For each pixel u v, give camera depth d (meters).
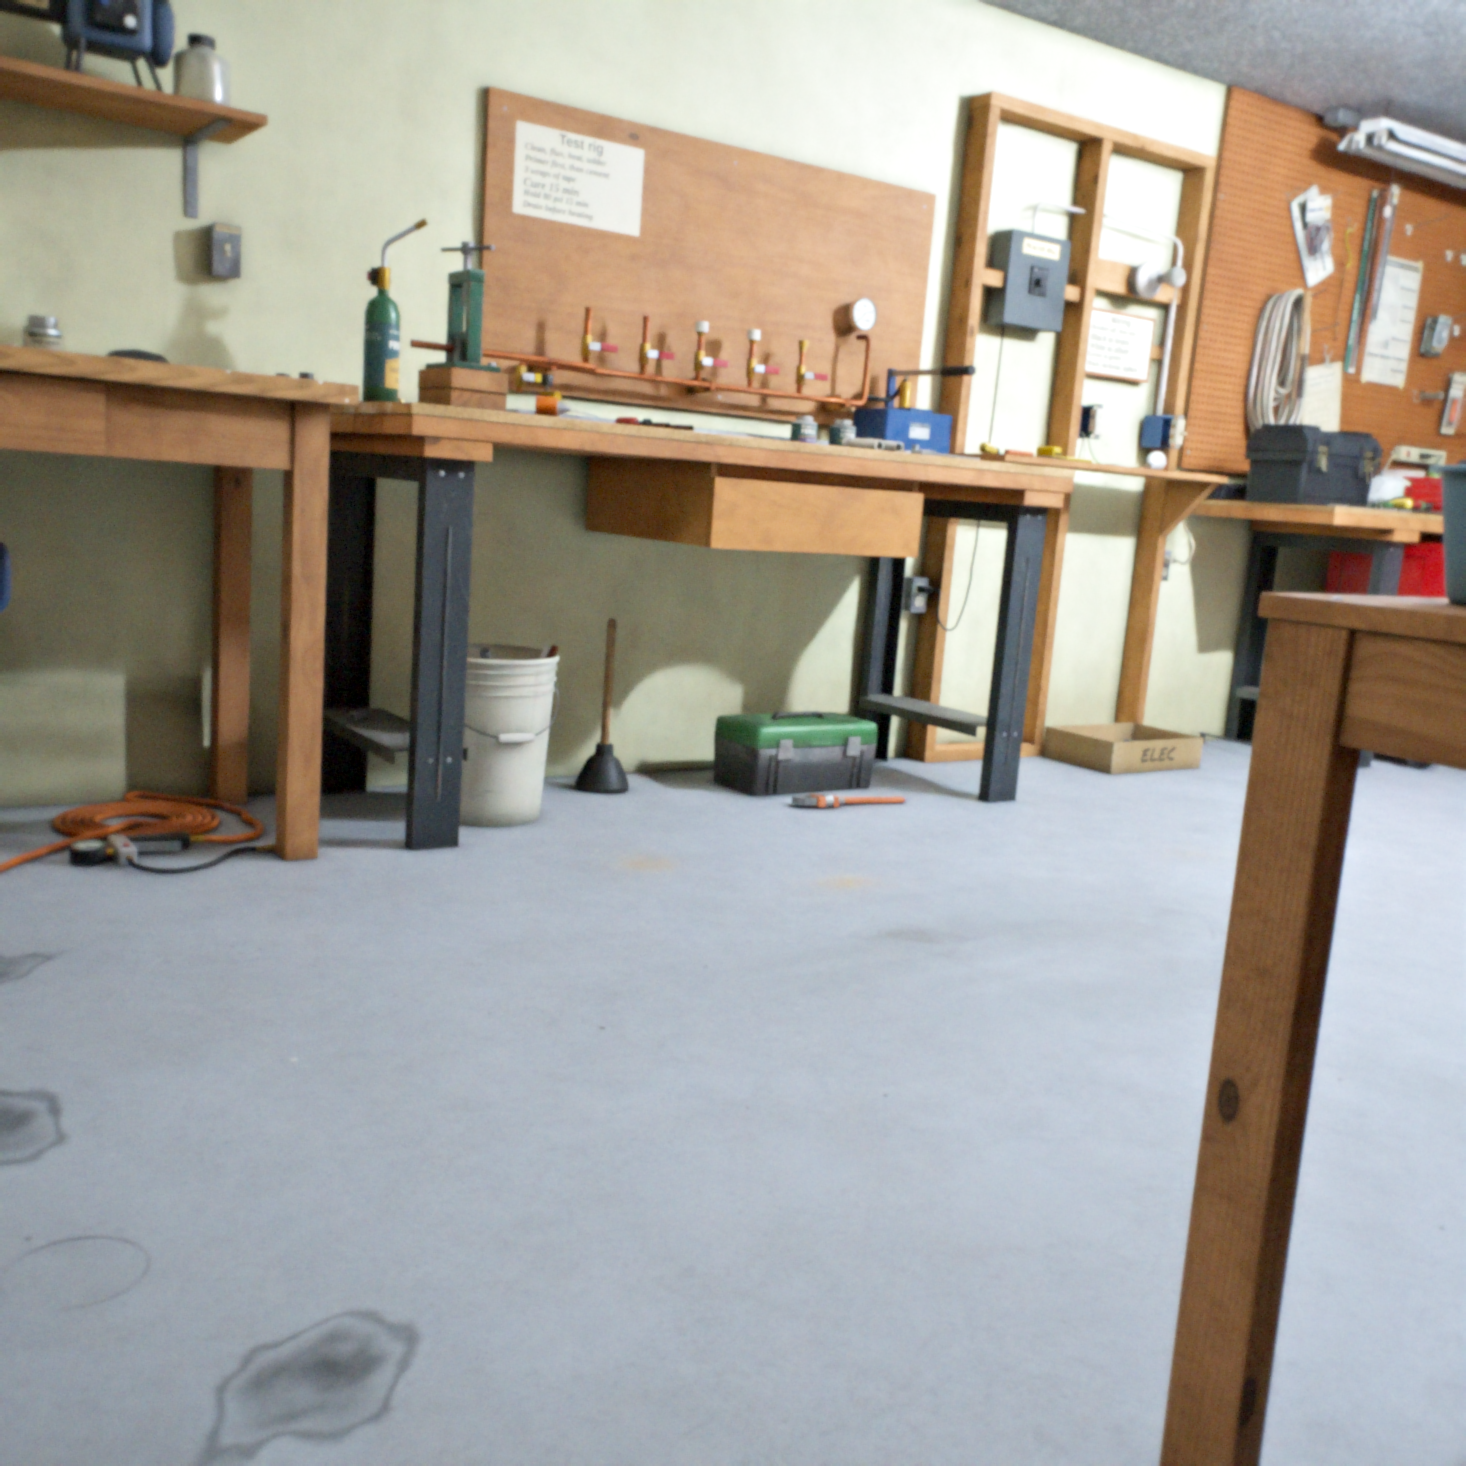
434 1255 1.427
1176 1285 1.480
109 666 3.074
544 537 3.590
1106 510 4.709
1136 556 4.813
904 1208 1.592
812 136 3.823
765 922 2.603
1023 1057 2.057
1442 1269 1.559
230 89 3.010
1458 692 0.944
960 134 4.098
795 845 3.190
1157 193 4.579
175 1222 1.455
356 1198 1.525
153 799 3.169
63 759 3.056
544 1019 2.060
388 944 2.331
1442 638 0.946
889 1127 1.793
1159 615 4.949
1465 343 5.625
